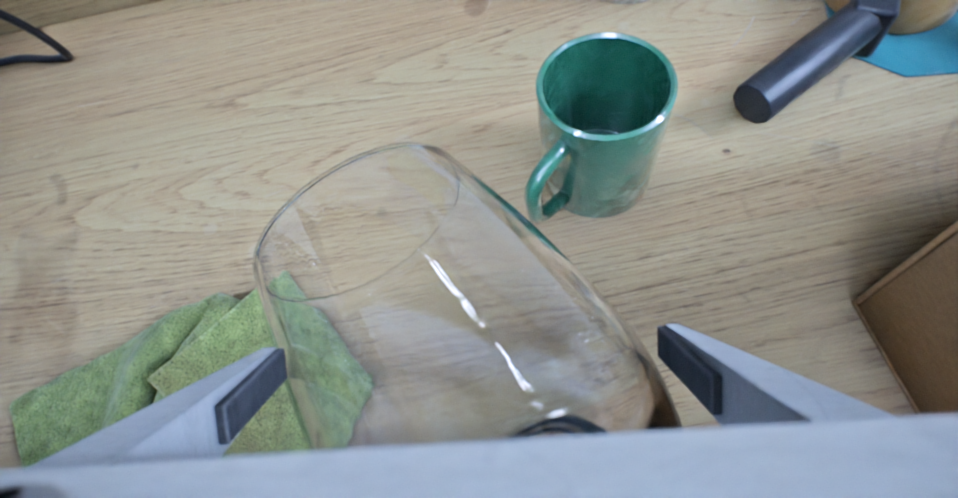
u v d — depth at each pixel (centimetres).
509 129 44.2
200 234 42.9
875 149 40.1
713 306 36.3
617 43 35.0
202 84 50.0
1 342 40.6
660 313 36.5
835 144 40.6
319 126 46.4
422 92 46.9
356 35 50.7
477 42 48.7
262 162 45.4
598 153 32.6
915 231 37.1
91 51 53.5
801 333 35.0
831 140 40.8
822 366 34.0
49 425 36.2
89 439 8.3
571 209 39.6
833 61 39.6
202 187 44.9
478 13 50.2
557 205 37.7
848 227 37.7
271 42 51.4
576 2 49.6
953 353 28.3
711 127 42.3
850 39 39.6
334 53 49.9
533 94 45.5
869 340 34.4
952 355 28.4
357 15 51.8
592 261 38.5
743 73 44.2
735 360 10.3
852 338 34.5
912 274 29.6
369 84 47.9
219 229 43.0
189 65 51.2
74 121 49.7
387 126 45.6
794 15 46.3
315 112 47.1
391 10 51.6
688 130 42.4
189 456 9.3
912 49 43.3
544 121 33.4
